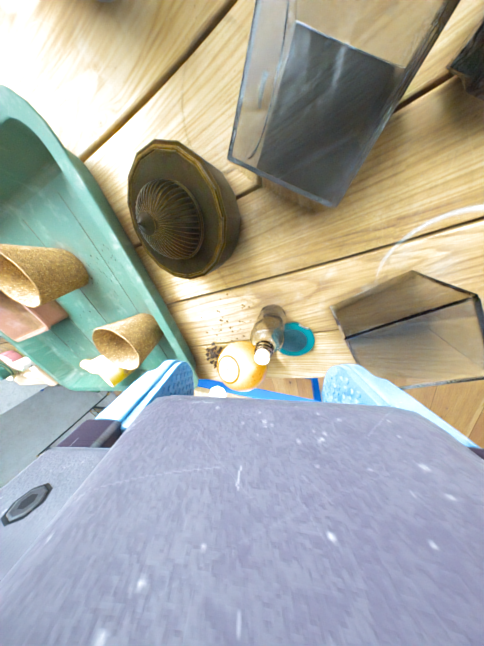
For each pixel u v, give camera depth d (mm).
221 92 154
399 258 177
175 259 179
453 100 130
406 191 153
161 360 380
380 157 148
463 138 136
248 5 133
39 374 567
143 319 291
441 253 168
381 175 152
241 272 228
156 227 136
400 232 167
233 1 137
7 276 265
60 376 497
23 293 273
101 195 216
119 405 59
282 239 195
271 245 201
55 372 489
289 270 210
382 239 173
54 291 259
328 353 257
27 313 417
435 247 167
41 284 240
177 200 133
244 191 183
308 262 200
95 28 160
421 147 141
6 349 579
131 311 322
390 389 63
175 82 159
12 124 179
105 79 172
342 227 176
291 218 183
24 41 178
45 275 244
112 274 286
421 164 145
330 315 225
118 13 152
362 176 155
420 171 147
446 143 138
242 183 179
